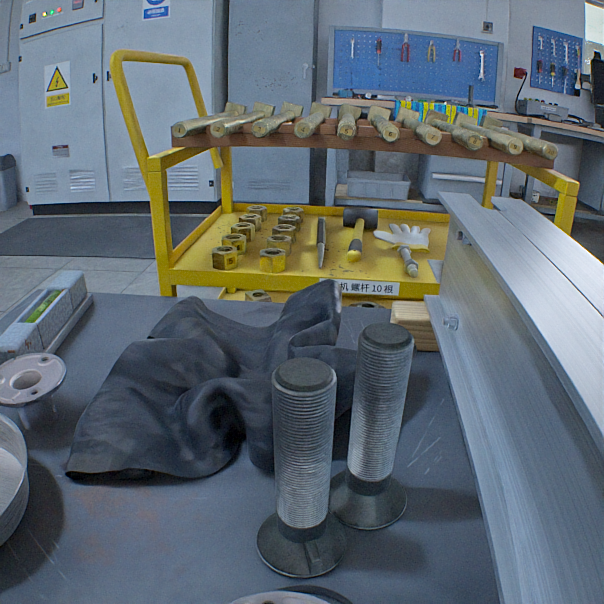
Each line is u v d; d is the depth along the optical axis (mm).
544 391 214
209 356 403
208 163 2900
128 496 289
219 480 311
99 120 2794
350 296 1571
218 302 567
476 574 240
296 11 2569
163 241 916
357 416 256
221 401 333
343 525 279
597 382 156
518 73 2901
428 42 2714
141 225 2846
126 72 2640
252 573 243
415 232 1275
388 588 235
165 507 284
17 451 283
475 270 356
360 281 920
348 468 281
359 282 921
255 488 306
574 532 159
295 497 226
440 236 1287
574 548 155
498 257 276
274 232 1169
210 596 225
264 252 1011
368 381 241
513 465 243
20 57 2565
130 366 379
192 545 258
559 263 273
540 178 928
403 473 322
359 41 2754
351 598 229
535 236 323
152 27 2498
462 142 850
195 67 2618
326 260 1081
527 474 221
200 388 329
